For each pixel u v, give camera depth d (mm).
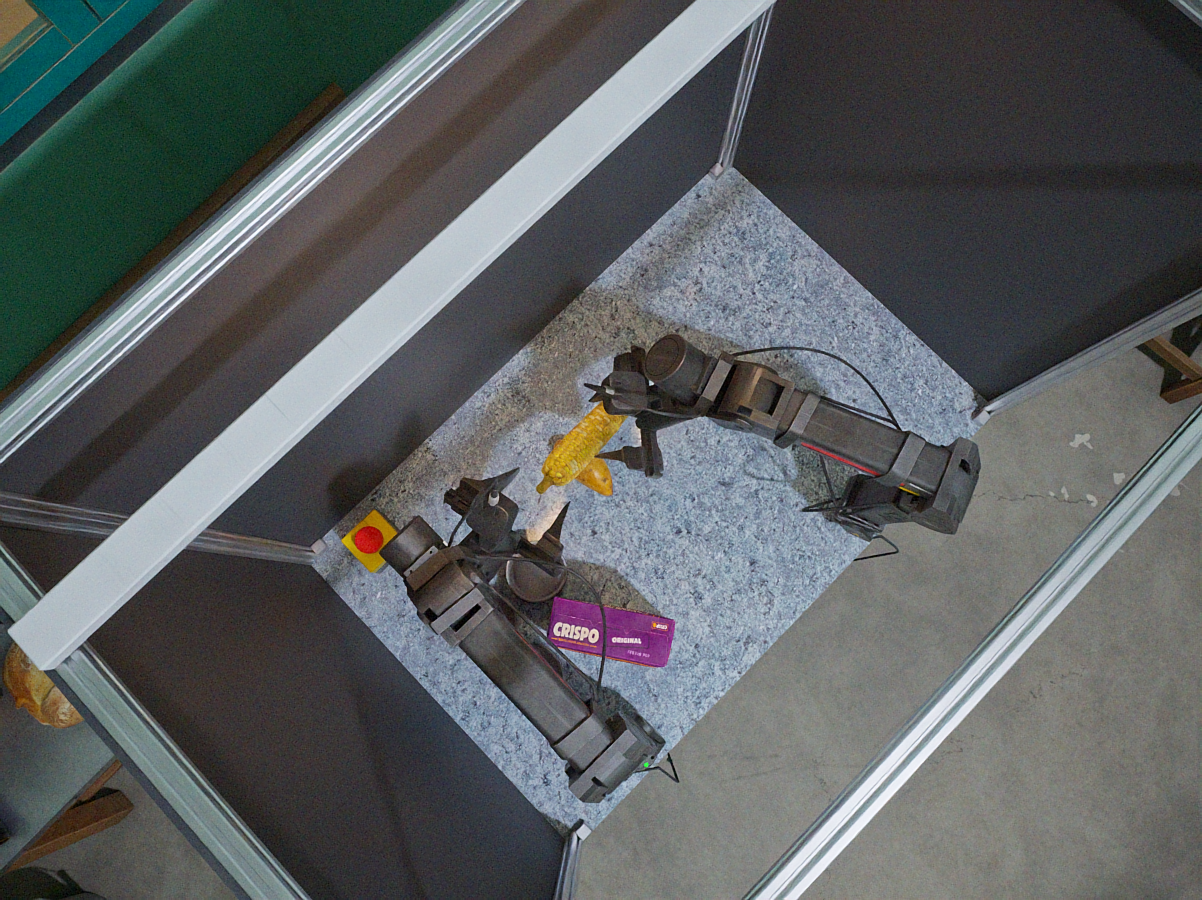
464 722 1417
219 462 625
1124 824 2126
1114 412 2288
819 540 1459
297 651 1067
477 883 946
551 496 1474
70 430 729
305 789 791
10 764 1637
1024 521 2245
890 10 993
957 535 2240
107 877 2123
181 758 621
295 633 1115
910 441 1031
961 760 2153
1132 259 993
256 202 677
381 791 933
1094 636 2198
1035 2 841
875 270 1454
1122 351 1090
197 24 1429
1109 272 1037
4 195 1380
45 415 661
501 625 989
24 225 1451
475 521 1061
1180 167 854
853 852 2121
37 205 1443
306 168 678
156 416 812
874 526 1321
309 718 931
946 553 2233
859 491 1319
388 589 1451
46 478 754
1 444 645
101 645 699
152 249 1725
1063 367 1212
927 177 1167
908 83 1060
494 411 1498
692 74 682
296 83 1706
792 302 1525
